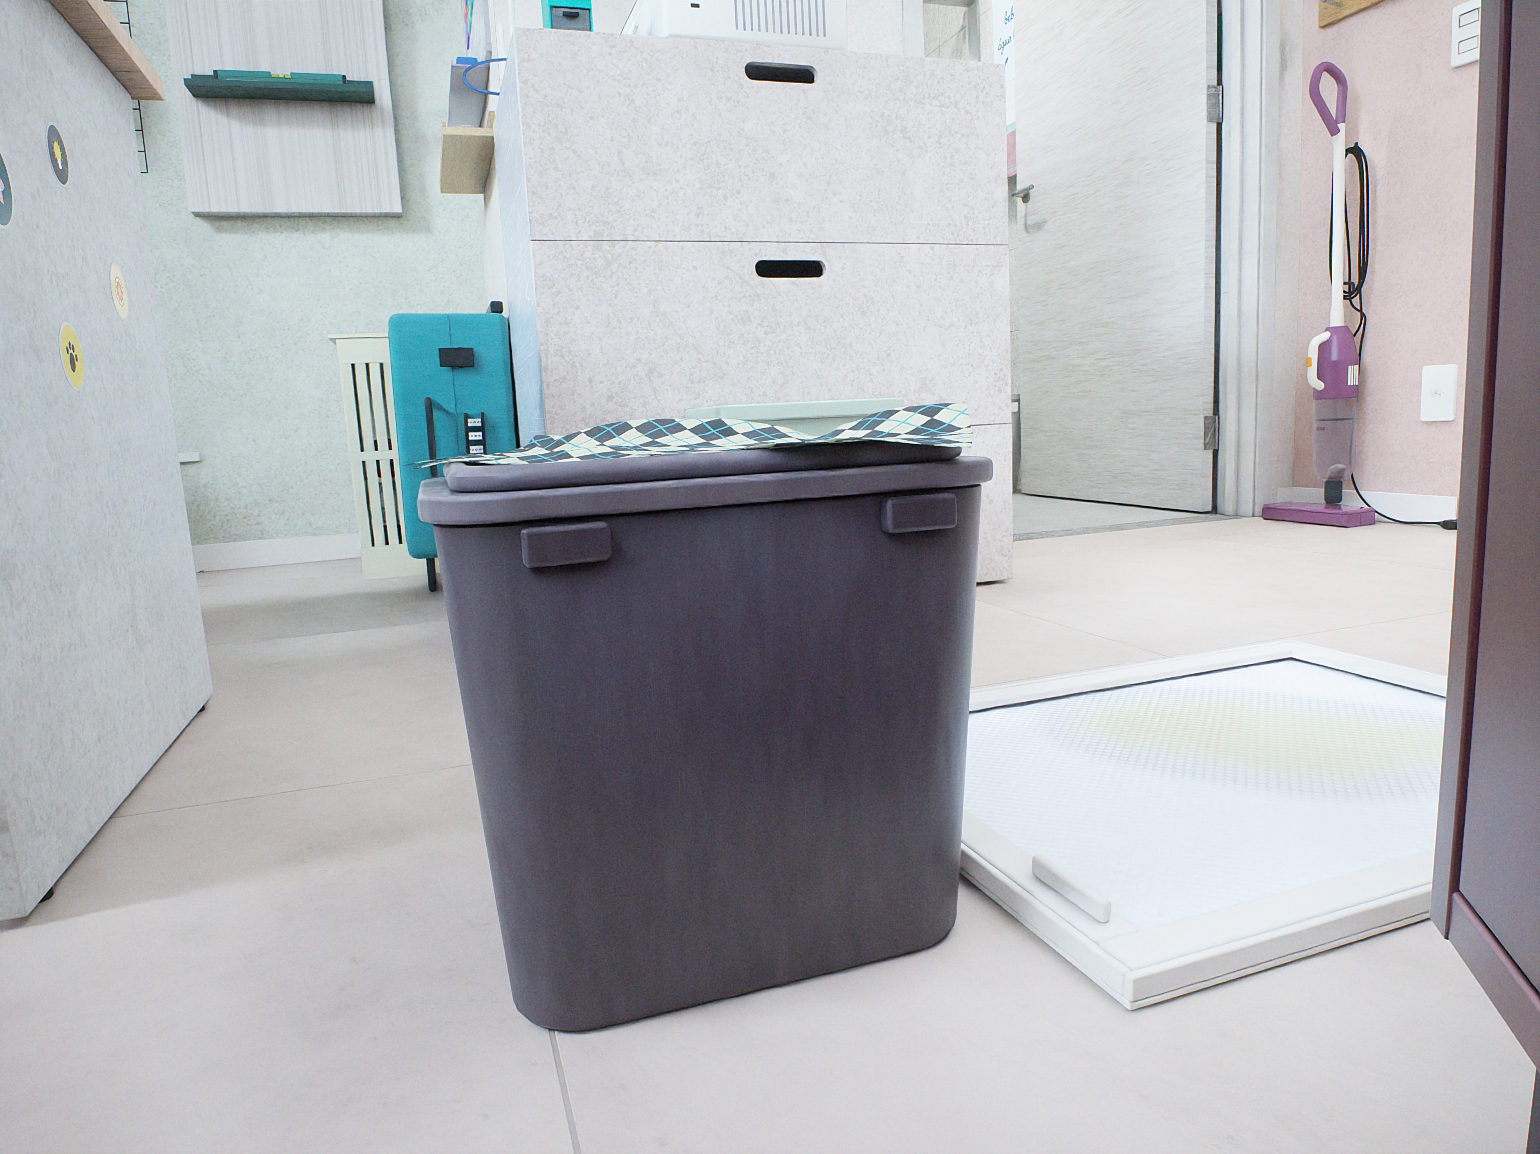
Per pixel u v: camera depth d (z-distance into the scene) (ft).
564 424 4.784
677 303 4.883
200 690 3.801
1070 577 5.841
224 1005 1.788
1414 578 5.251
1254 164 7.860
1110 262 9.508
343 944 1.994
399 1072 1.576
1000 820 2.389
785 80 5.251
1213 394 9.141
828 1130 1.402
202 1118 1.481
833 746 1.703
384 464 7.226
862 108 5.057
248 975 1.888
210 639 5.305
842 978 1.788
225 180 7.824
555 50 4.529
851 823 1.745
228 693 4.105
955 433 1.776
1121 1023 1.608
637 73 4.665
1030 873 2.012
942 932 1.874
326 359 8.435
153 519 3.410
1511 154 0.964
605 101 4.635
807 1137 1.390
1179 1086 1.449
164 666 3.356
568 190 4.637
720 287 4.943
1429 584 5.068
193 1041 1.680
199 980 1.876
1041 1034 1.593
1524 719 0.947
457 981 1.839
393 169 8.223
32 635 2.303
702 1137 1.400
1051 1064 1.517
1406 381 7.291
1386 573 5.438
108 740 2.735
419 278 8.590
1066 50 9.808
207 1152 1.406
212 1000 1.806
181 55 7.598
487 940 1.986
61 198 2.783
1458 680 1.103
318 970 1.897
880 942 1.816
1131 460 9.513
